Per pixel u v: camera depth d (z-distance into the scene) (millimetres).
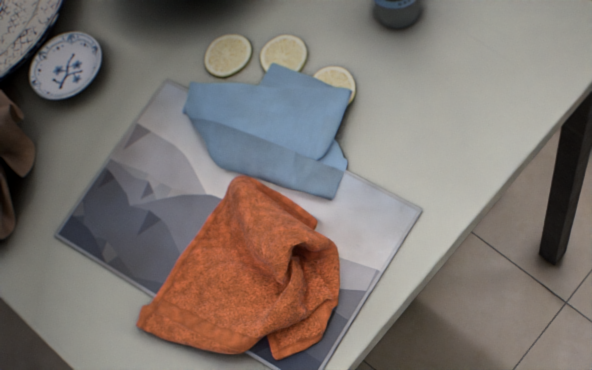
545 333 1804
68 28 1144
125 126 1099
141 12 1147
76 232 1059
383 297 1033
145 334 1026
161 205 1065
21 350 1812
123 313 1033
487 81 1106
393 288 1035
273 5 1143
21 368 1801
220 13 1142
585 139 1364
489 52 1117
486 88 1103
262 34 1131
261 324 984
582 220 1867
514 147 1081
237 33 1132
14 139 1065
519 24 1128
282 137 1064
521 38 1122
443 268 1843
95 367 1016
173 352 1020
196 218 1060
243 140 1062
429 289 1832
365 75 1111
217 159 1067
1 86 1122
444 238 1051
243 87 1092
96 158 1088
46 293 1042
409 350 1799
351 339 1020
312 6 1141
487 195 1064
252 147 1060
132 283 1040
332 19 1135
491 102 1097
